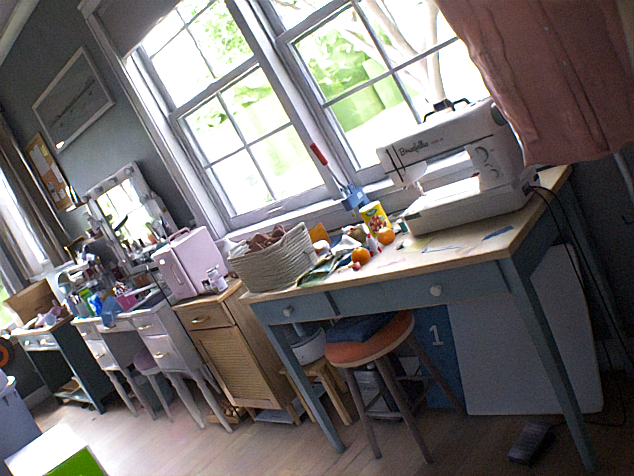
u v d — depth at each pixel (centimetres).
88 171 392.7
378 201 210.1
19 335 497.9
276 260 208.4
